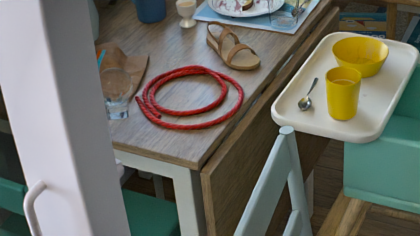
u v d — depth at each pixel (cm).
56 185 78.4
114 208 84.2
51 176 77.8
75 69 71.0
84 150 75.9
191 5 179.5
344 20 337.4
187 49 174.6
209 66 168.1
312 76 165.7
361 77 148.6
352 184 158.5
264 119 162.0
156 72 166.5
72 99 71.8
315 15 187.5
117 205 84.6
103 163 79.9
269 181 122.0
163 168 151.2
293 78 162.1
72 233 82.5
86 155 76.5
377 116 153.2
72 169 75.4
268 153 169.2
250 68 165.3
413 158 148.4
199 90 160.2
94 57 73.5
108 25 185.9
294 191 137.9
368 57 170.8
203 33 180.7
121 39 179.5
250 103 158.8
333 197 246.3
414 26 309.6
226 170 148.3
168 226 170.0
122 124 150.6
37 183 78.8
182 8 179.3
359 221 185.6
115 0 195.7
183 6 179.1
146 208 174.9
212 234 151.1
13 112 74.3
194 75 165.1
